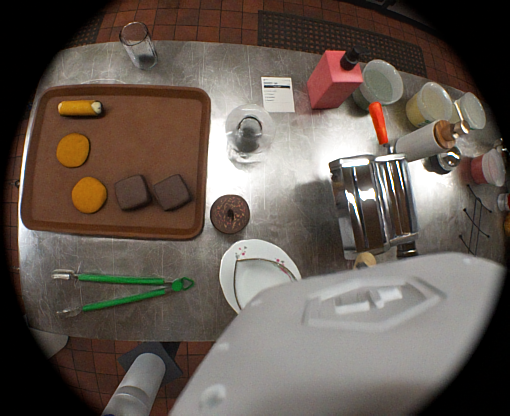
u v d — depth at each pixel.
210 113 0.537
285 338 0.053
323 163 0.572
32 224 0.453
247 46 0.556
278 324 0.063
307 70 0.576
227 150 0.539
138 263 0.502
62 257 0.477
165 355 0.585
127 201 0.472
